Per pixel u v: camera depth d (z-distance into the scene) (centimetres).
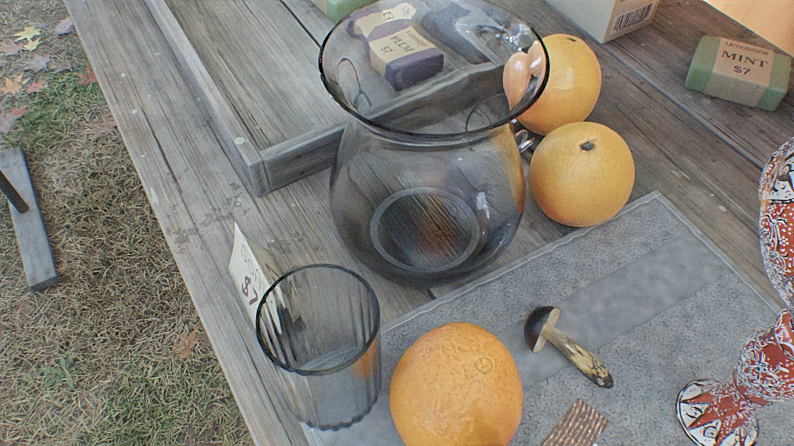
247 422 38.9
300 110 55.4
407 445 34.0
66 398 117.4
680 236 46.9
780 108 56.1
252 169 47.5
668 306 43.1
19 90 173.2
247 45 61.5
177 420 114.3
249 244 42.6
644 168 51.8
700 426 36.8
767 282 44.7
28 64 180.0
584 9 62.4
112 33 64.5
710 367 40.2
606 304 43.3
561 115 49.8
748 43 62.1
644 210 48.5
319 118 54.7
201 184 51.2
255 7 65.6
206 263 46.3
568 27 64.3
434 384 32.0
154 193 50.7
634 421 38.1
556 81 48.6
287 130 53.8
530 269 45.2
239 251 43.3
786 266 22.2
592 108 51.0
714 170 51.6
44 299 130.3
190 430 112.6
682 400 38.4
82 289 131.7
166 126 55.6
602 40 61.9
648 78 59.0
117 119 56.3
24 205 141.1
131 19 66.1
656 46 62.0
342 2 61.5
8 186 135.5
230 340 42.3
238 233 42.5
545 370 40.3
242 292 44.0
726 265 45.2
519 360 40.8
